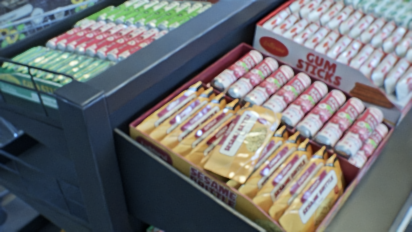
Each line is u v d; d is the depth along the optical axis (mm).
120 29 731
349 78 636
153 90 581
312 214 489
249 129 526
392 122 630
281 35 669
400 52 672
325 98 595
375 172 573
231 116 563
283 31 688
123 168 561
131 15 773
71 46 701
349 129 582
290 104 603
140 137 537
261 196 482
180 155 526
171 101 575
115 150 551
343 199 520
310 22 721
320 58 648
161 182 525
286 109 578
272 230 475
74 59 658
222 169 489
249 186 491
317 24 698
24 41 789
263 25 702
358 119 575
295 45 662
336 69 641
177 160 515
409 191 555
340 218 520
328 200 510
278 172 504
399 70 628
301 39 669
